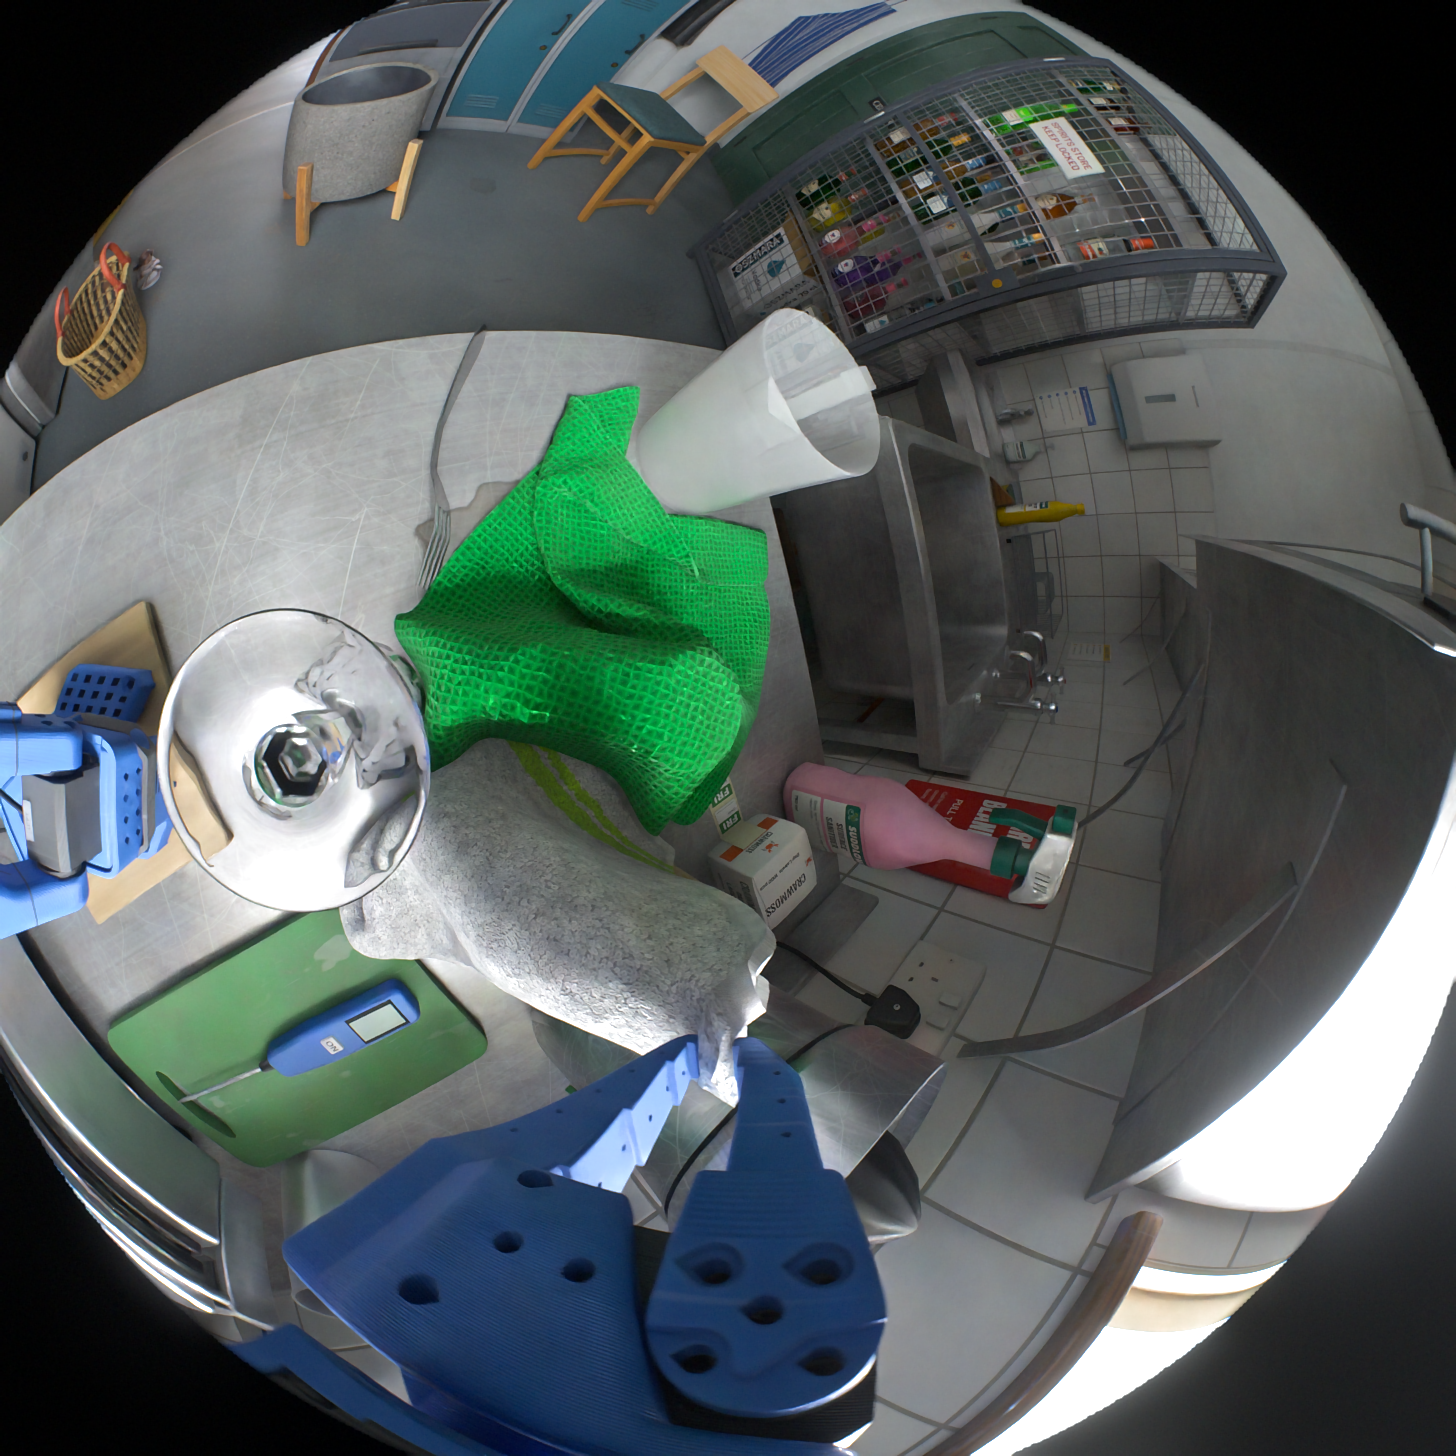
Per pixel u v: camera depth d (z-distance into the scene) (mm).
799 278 1079
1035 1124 195
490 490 228
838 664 871
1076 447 974
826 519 741
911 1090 137
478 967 156
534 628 224
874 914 497
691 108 715
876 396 1406
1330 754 58
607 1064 204
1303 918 56
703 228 1182
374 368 160
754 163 995
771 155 932
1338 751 52
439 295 705
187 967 114
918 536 591
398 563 201
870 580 728
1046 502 834
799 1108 57
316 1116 149
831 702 1254
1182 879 253
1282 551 122
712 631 351
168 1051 82
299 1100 143
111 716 80
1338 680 53
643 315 1124
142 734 73
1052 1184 141
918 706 714
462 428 207
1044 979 318
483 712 191
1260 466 471
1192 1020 127
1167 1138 79
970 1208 156
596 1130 52
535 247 818
